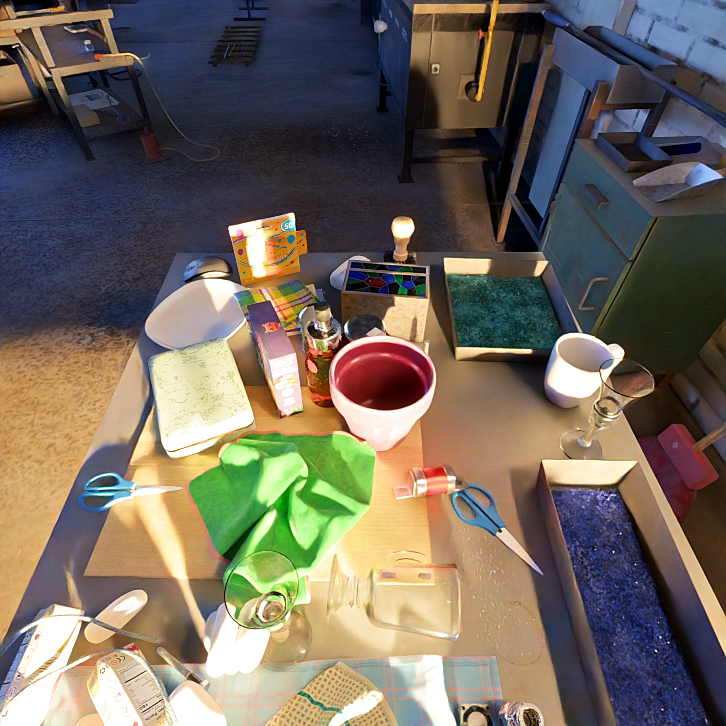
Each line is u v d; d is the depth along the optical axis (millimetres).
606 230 1298
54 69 2514
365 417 571
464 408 730
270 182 2734
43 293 2003
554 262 1600
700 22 1452
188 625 517
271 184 2716
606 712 434
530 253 1029
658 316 1372
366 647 504
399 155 3013
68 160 2905
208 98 3713
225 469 637
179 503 611
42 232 2334
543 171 2429
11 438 1496
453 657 498
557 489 632
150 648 501
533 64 2361
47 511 1328
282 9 6083
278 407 685
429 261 1004
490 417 719
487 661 495
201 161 2918
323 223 2424
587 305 1412
